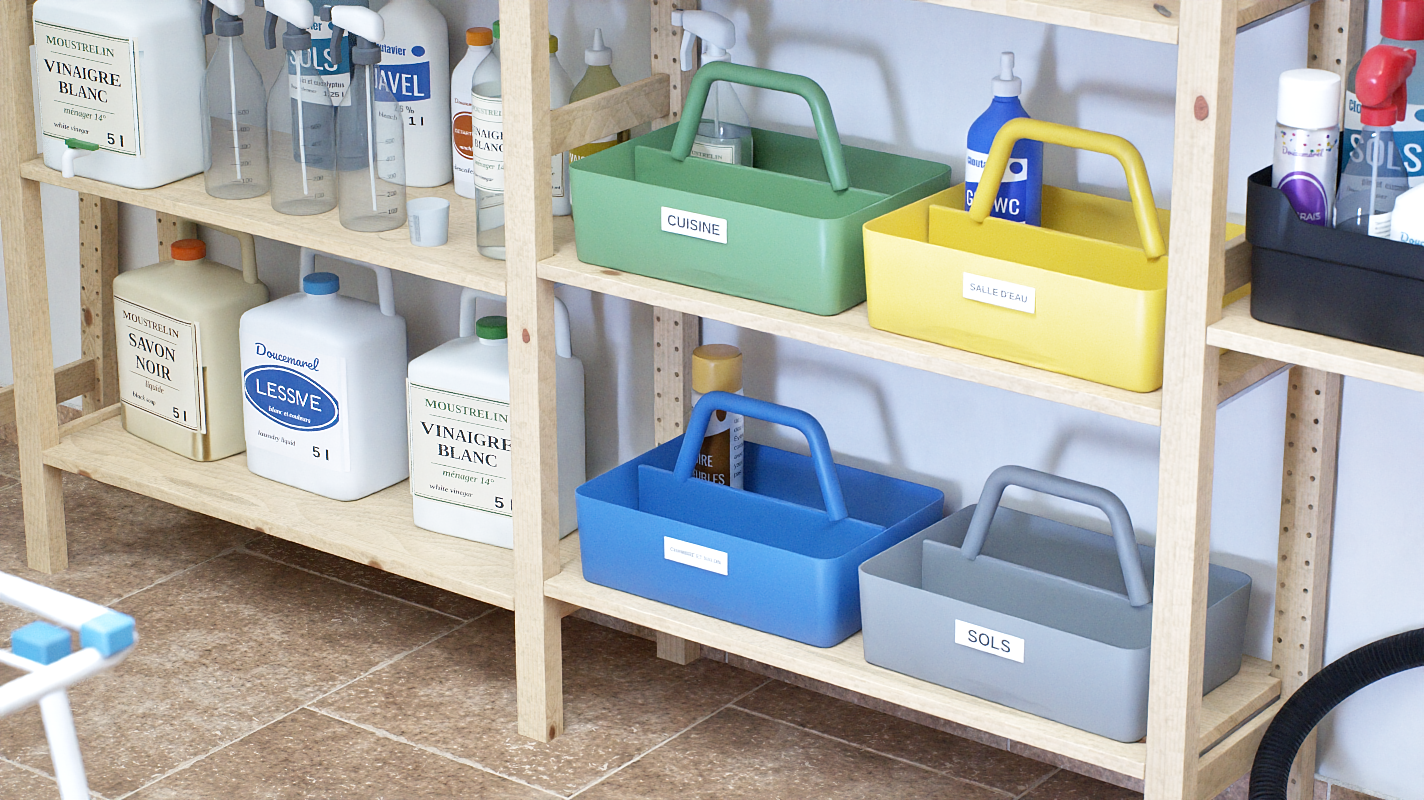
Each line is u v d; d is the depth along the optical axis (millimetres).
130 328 4366
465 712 4054
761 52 3894
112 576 4439
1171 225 3260
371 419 4201
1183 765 3433
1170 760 3440
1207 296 3260
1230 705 3591
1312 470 3557
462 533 4097
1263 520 3664
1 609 4341
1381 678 3576
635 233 3702
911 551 3741
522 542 3906
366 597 4373
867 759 3934
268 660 4193
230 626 4289
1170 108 3589
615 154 3807
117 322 4387
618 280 3709
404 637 4256
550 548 3904
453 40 4175
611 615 3854
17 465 4809
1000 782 3878
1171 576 3375
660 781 3883
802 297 3597
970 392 3852
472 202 4089
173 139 4148
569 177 3997
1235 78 3531
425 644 4241
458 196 4112
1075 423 3777
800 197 3704
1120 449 3751
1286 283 3246
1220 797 3789
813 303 3591
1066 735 3525
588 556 3881
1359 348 3209
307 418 4203
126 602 4360
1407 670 3609
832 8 3816
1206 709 3582
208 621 4304
